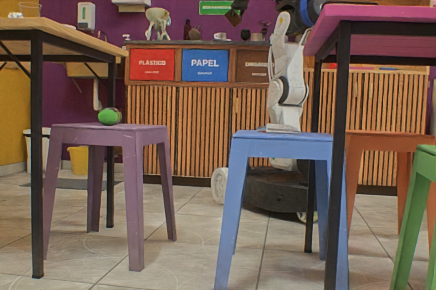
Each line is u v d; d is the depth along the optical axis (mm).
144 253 1578
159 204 2395
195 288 1284
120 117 1589
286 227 2009
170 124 2919
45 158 3285
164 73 2890
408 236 1094
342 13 952
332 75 2814
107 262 1472
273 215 2229
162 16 2944
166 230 1893
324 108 2830
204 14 3307
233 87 2836
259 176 2372
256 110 2820
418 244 1798
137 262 1398
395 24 981
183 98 2891
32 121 1261
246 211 2299
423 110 2742
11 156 3249
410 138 1576
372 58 1562
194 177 2978
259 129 1372
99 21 3432
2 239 1669
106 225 1892
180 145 2913
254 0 3246
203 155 2897
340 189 1025
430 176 889
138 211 1398
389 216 2286
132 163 1399
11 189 2656
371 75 2770
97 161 1773
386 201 2687
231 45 2807
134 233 1399
